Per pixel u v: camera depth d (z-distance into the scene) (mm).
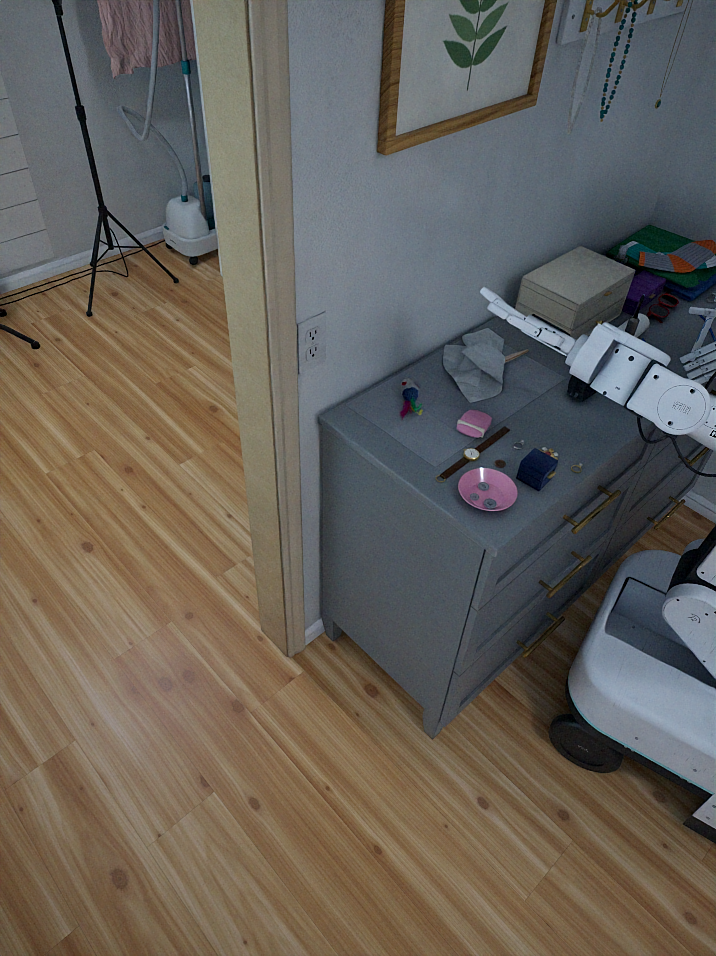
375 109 1134
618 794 1775
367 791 1760
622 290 1699
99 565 2229
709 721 1521
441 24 1115
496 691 1965
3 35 2786
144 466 2550
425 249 1427
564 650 2065
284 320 1236
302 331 1294
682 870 1655
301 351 1323
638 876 1643
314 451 1546
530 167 1527
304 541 1730
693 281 1828
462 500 1303
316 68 1015
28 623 2071
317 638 2067
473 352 1586
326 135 1094
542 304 1644
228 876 1615
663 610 1532
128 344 3083
